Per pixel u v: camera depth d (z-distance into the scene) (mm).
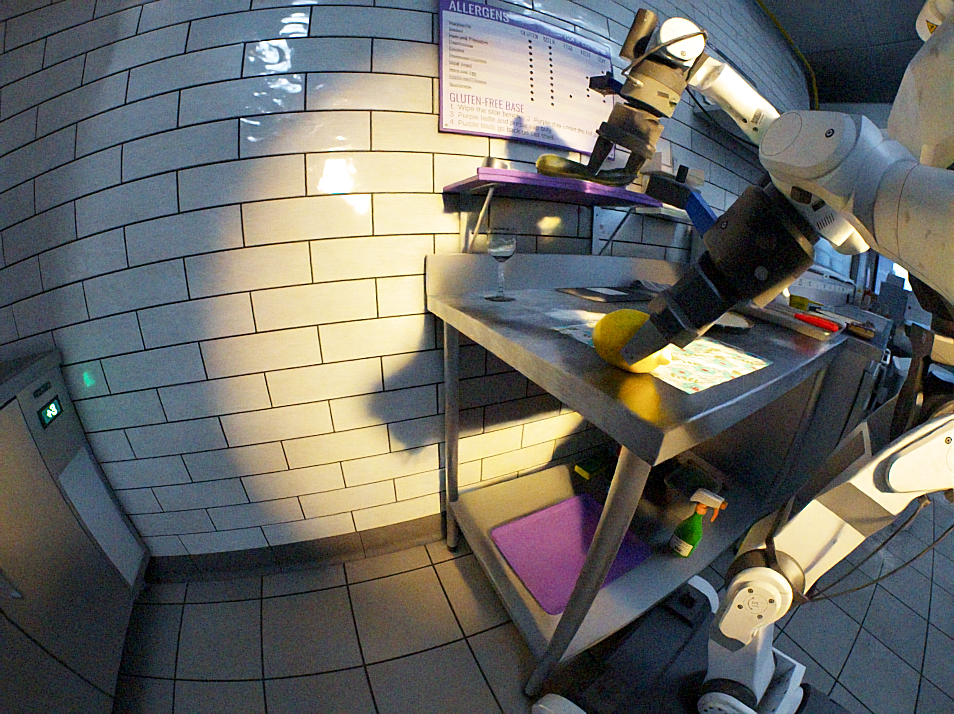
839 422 651
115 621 488
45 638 240
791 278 195
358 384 897
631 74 361
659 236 1088
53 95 309
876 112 811
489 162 642
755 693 297
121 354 637
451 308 702
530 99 753
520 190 743
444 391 997
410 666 737
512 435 1152
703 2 757
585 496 1021
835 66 915
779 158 150
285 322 774
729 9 802
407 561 1098
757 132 323
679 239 1132
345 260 775
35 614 247
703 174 937
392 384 931
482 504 1030
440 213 812
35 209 405
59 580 360
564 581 744
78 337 569
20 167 335
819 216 153
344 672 702
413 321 890
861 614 463
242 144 593
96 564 518
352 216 743
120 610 531
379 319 857
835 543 242
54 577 348
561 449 1273
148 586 812
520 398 1109
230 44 478
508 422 1124
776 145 154
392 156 721
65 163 410
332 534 1043
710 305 249
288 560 1020
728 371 373
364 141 686
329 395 879
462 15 606
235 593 891
